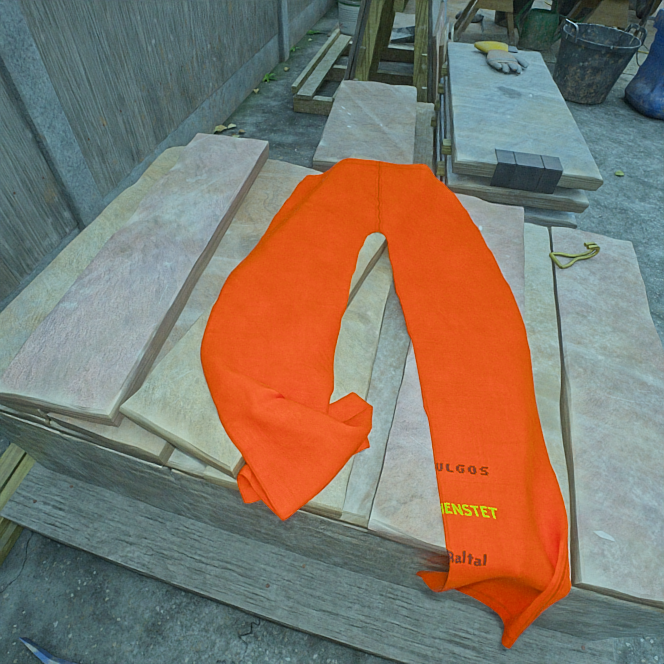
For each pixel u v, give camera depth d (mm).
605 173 1697
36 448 640
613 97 2242
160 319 496
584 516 429
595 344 574
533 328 591
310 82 1981
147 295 519
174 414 417
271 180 758
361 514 431
